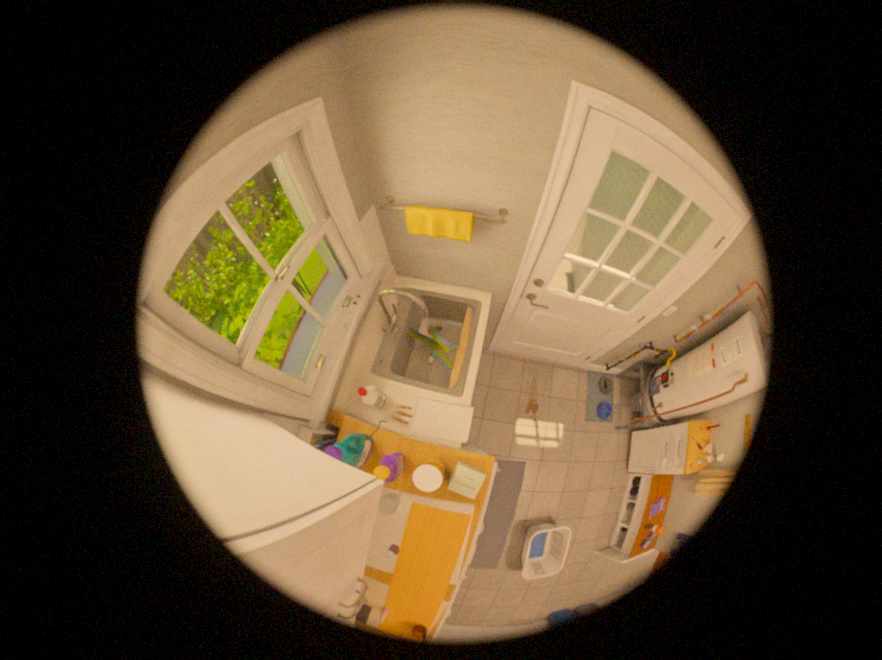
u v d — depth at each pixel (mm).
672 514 734
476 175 717
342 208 708
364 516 329
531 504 1457
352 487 316
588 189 623
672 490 926
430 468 642
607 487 1441
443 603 428
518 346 1966
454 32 222
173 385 167
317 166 515
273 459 256
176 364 182
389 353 1171
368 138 614
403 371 1371
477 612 785
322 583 124
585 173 573
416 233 943
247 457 199
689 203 429
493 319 1645
